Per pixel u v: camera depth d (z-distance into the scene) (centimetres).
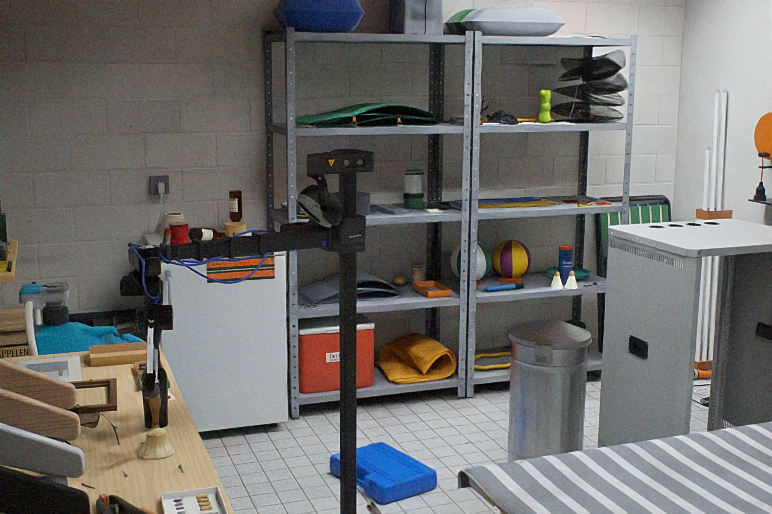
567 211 477.9
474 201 458.7
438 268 507.5
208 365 413.0
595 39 465.6
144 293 224.6
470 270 464.8
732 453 182.7
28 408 87.6
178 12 438.9
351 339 262.2
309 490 372.2
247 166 463.3
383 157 486.3
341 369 264.8
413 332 510.3
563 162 522.7
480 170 506.3
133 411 247.0
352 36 423.6
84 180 438.3
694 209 534.4
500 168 510.2
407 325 508.5
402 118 482.5
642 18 523.2
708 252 310.8
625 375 347.3
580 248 535.5
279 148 466.9
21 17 416.4
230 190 462.4
